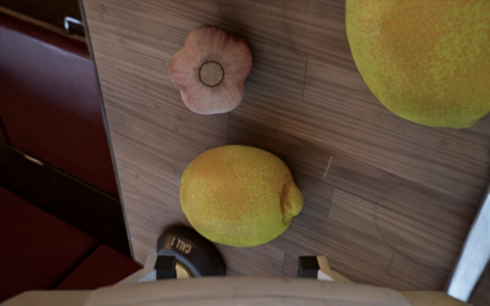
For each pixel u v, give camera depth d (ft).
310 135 1.123
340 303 0.290
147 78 1.308
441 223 1.070
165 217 1.659
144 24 1.202
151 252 1.853
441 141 0.959
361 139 1.055
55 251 3.474
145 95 1.352
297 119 1.117
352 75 0.979
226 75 1.022
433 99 0.670
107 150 3.317
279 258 1.451
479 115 0.708
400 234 1.149
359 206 1.167
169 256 0.851
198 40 1.001
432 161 0.995
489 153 0.922
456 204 1.023
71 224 3.678
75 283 3.282
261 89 1.123
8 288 3.242
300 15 0.965
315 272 0.823
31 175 4.183
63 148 3.613
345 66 0.976
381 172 1.077
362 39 0.686
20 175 4.210
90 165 3.548
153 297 0.291
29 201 3.841
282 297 0.290
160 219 1.684
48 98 3.333
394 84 0.686
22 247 3.493
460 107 0.675
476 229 0.963
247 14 1.029
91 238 3.572
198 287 0.299
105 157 3.380
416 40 0.629
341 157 1.112
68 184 3.925
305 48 1.001
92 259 3.431
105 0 1.226
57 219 3.699
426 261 1.154
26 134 3.786
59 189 4.058
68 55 2.947
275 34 1.020
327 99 1.043
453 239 1.078
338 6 0.914
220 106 1.042
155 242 1.793
